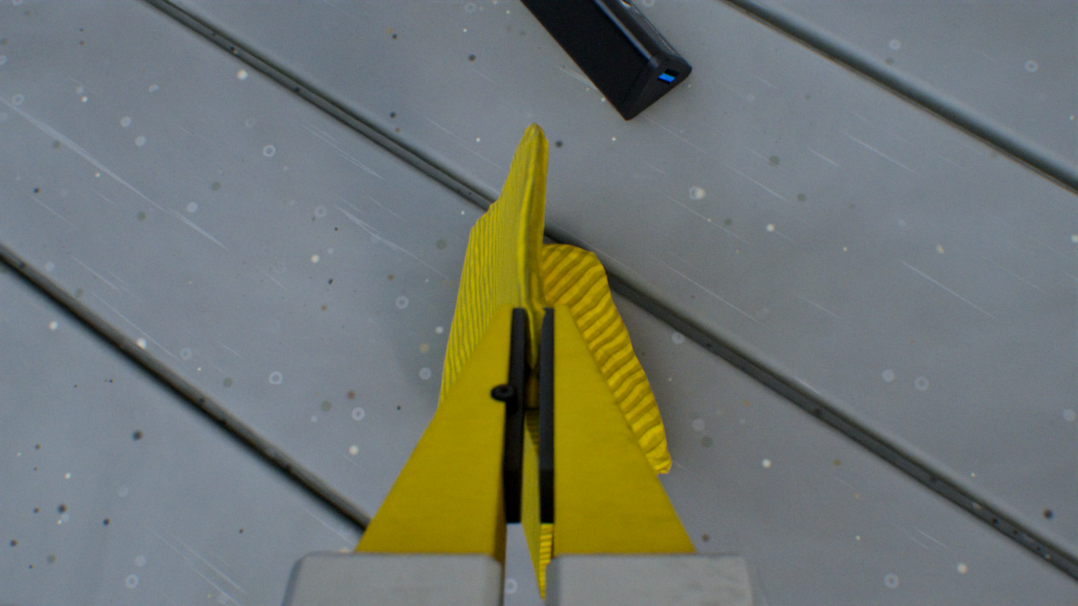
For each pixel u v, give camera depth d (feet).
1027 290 0.909
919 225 0.934
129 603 0.910
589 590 0.265
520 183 0.593
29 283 1.012
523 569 0.887
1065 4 0.978
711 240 0.949
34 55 1.072
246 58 1.076
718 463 0.895
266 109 1.028
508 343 0.394
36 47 1.075
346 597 0.264
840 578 0.860
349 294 0.968
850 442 0.890
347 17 1.047
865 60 0.987
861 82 0.976
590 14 0.939
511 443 0.349
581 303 0.900
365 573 0.271
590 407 0.354
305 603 0.262
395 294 0.964
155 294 0.987
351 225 0.986
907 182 0.946
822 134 0.966
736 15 1.007
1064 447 0.870
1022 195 0.932
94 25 1.075
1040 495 0.862
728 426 0.902
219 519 0.923
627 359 0.885
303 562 0.274
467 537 0.295
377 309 0.961
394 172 0.997
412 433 0.927
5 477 0.952
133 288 0.991
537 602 0.878
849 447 0.888
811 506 0.878
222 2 1.067
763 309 0.927
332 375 0.949
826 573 0.862
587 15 0.943
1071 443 0.871
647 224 0.958
